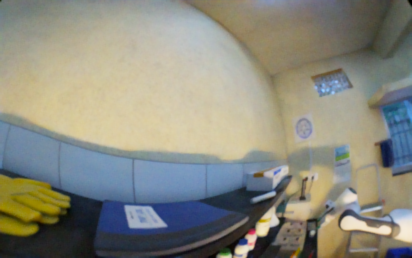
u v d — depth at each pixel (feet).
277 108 4.056
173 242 0.245
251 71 2.793
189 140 1.070
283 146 3.687
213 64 1.592
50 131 0.208
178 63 1.148
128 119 0.738
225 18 2.438
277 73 4.828
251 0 1.433
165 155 0.890
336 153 2.104
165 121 0.947
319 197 2.227
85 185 0.375
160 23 1.045
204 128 1.217
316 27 1.167
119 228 0.220
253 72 2.904
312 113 3.332
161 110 0.938
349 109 1.590
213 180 1.129
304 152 3.460
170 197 0.802
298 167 3.536
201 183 1.026
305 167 3.268
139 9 0.778
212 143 1.251
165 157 0.887
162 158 0.868
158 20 1.025
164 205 0.633
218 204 0.816
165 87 0.997
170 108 0.999
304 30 1.681
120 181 0.586
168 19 1.160
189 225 0.398
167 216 0.470
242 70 2.323
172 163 0.889
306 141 3.467
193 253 0.226
